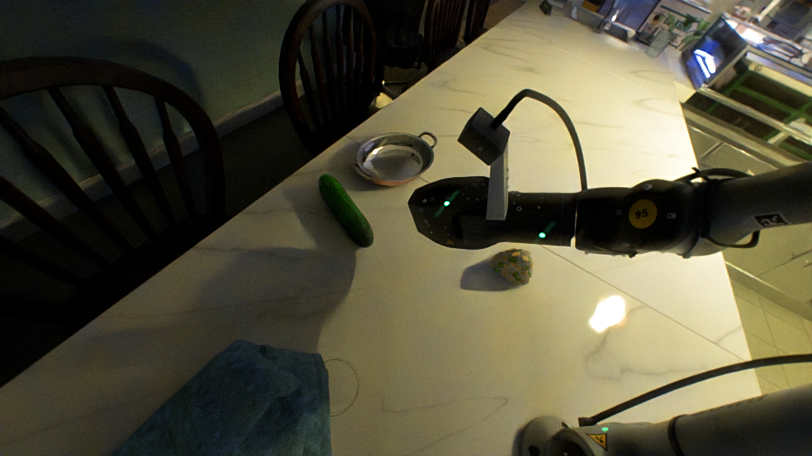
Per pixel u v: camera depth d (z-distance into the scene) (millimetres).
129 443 296
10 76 411
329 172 609
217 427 287
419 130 775
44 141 1157
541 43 1470
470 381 433
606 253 339
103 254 1282
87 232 1319
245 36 1660
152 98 1411
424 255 545
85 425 311
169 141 629
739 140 1707
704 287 683
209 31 1480
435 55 1765
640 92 1397
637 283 637
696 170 241
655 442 267
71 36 1076
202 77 1567
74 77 464
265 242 483
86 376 334
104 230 596
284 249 484
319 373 372
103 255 1280
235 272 443
